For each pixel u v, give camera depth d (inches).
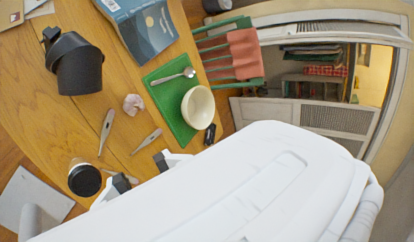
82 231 2.09
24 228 15.42
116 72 13.13
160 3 13.47
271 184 2.23
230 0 57.05
